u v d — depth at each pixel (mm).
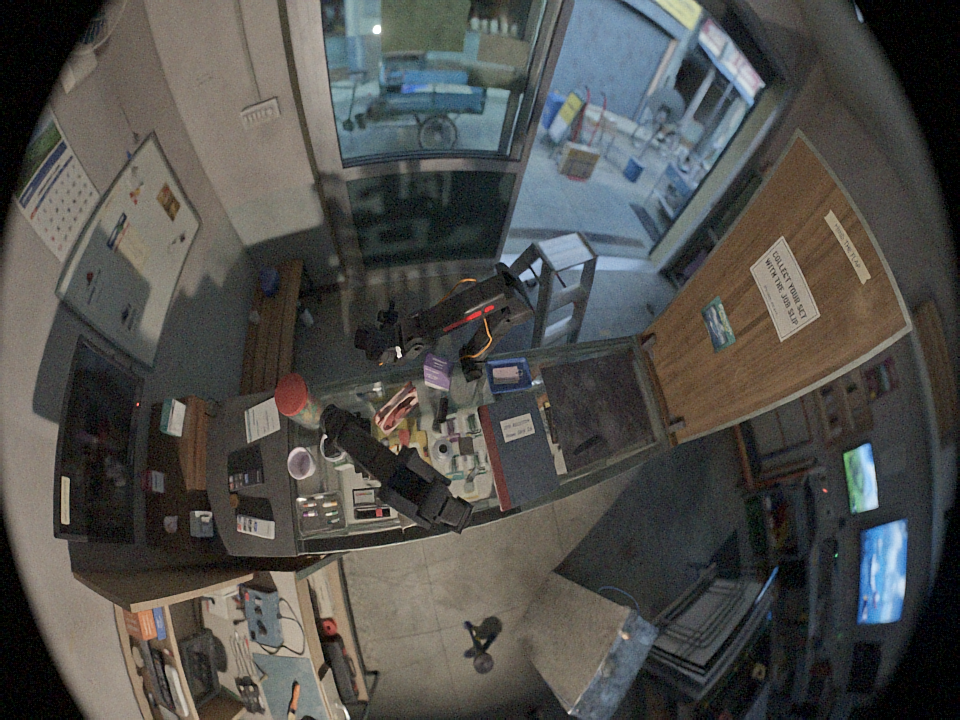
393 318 719
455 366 932
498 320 640
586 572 1556
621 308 2430
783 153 274
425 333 564
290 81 687
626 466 906
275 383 1234
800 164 239
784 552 1459
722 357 678
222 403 716
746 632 732
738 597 975
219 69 447
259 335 1303
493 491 1274
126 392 341
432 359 763
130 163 284
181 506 482
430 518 411
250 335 1291
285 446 726
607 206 3088
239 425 709
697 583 1312
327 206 1449
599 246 2710
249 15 345
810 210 257
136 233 409
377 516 707
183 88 388
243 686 429
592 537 1649
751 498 1927
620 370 1032
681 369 901
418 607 1343
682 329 861
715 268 638
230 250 1132
